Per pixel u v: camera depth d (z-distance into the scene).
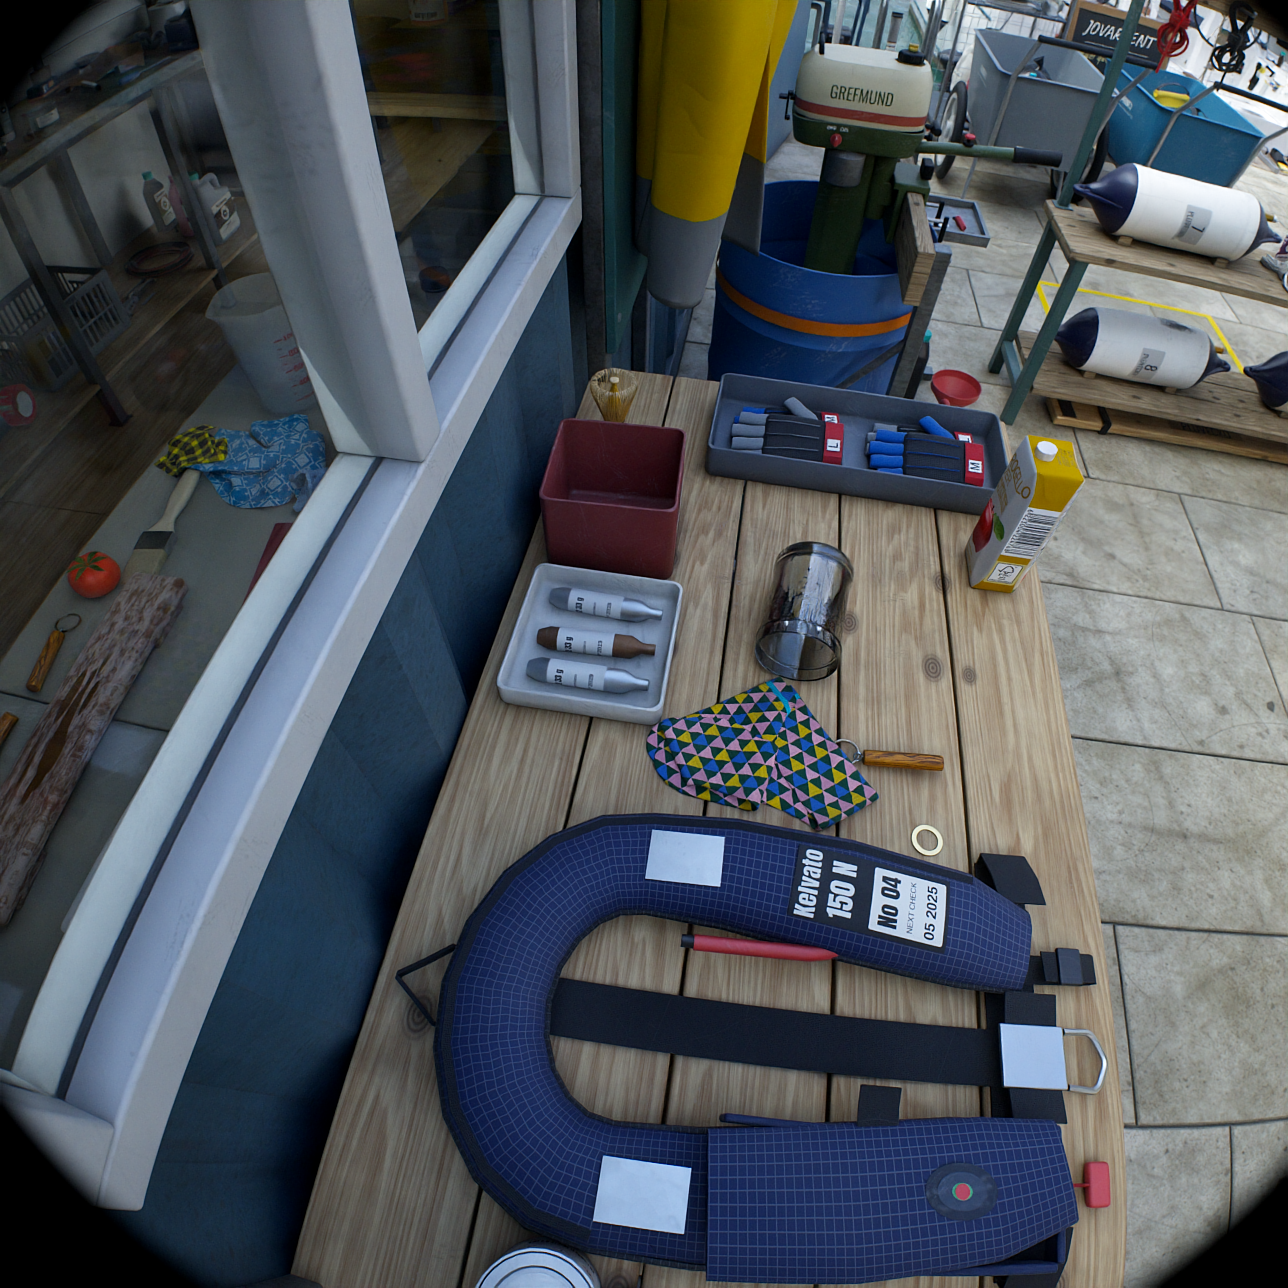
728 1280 0.423
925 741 0.748
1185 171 3.128
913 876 0.596
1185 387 2.315
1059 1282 0.459
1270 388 2.273
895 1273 0.424
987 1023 0.580
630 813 0.685
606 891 0.592
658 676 0.775
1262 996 1.350
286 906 0.434
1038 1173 0.460
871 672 0.797
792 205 2.110
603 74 0.760
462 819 0.673
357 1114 0.520
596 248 0.927
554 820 0.678
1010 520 0.782
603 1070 0.553
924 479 0.922
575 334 1.110
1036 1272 0.427
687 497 0.950
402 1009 0.570
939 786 0.717
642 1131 0.500
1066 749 0.749
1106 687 1.816
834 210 1.836
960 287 3.040
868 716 0.763
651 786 0.703
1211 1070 1.264
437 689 0.657
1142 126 3.123
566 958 0.573
